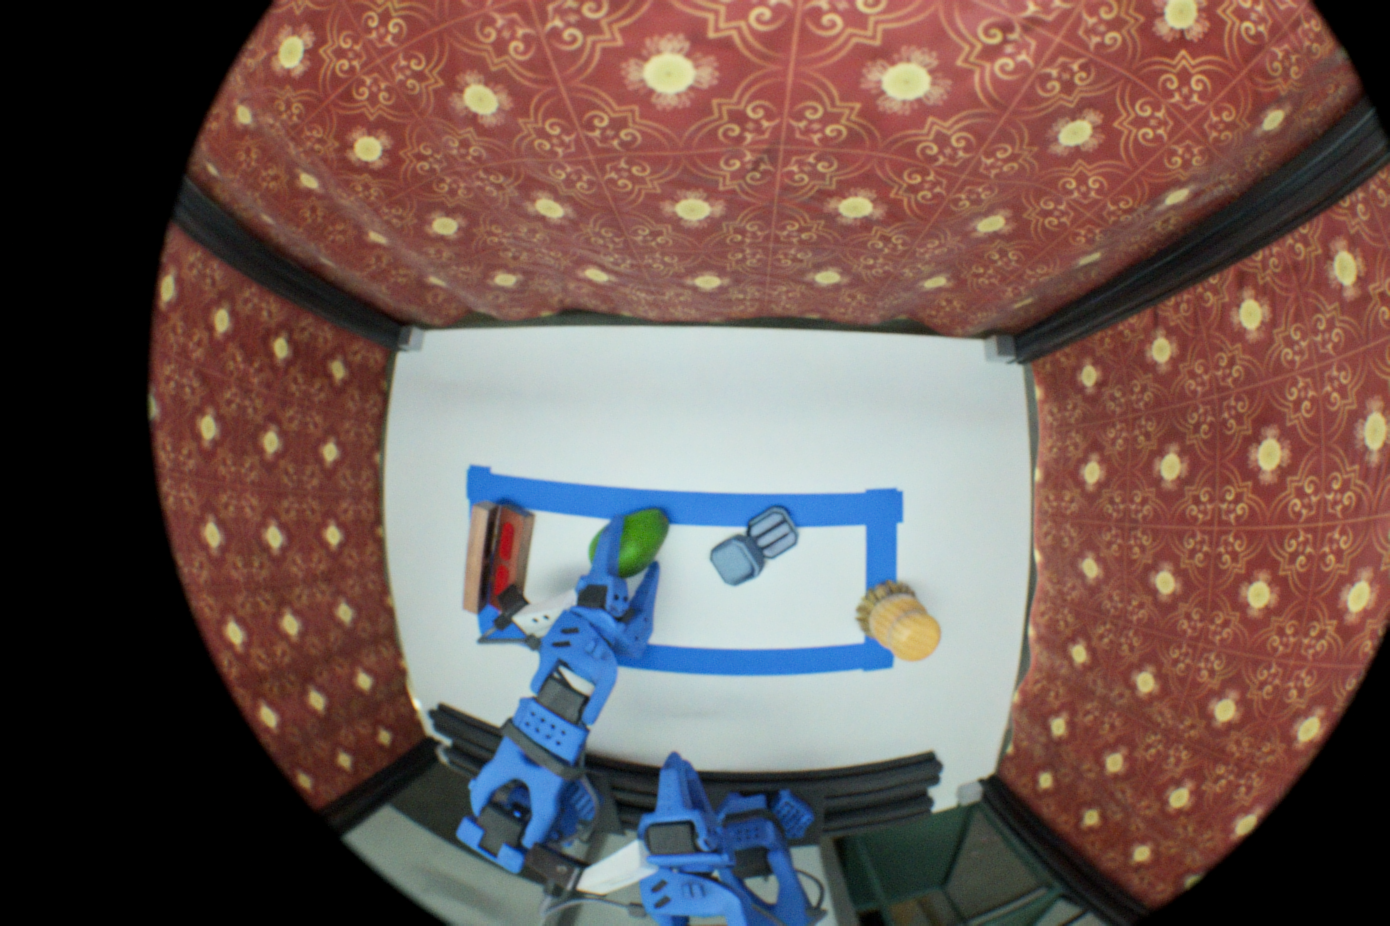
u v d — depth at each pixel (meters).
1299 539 0.083
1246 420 0.155
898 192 0.219
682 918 0.062
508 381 0.383
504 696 0.295
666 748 0.310
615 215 0.228
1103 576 0.285
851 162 0.197
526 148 0.160
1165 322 0.242
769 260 0.307
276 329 0.154
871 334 0.437
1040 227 0.237
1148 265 0.223
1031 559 1.133
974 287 0.340
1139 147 0.137
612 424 0.388
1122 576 0.259
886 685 0.353
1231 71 0.056
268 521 0.117
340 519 0.241
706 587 0.362
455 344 0.383
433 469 0.348
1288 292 0.110
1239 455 0.157
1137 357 0.280
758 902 0.114
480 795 0.098
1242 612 0.116
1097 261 0.268
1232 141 0.091
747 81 0.139
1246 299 0.152
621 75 0.125
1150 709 0.164
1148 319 0.262
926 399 0.427
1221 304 0.179
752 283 0.345
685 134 0.165
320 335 0.229
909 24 0.108
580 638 0.229
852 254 0.298
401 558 0.313
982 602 0.383
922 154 0.184
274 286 0.128
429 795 0.293
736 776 0.300
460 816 0.291
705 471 0.388
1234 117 0.076
